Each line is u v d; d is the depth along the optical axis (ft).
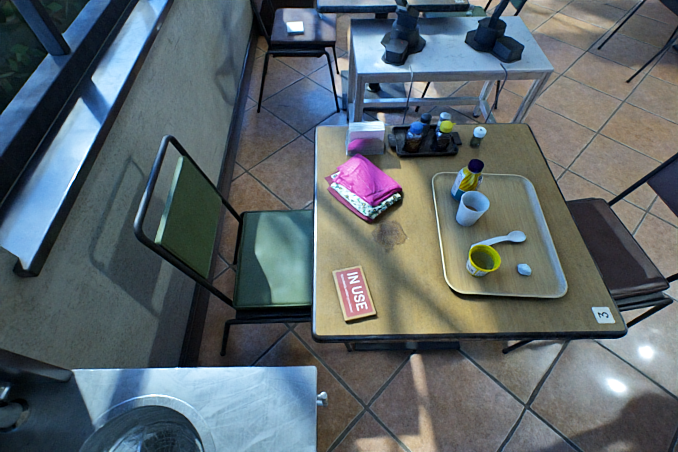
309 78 8.382
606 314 2.698
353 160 3.561
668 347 4.868
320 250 3.026
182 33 4.594
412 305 2.747
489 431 4.318
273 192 6.435
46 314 2.331
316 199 3.336
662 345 4.883
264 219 4.212
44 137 2.727
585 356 4.806
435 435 4.297
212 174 5.707
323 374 4.691
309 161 6.863
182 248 3.017
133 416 1.858
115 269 3.088
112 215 3.056
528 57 5.228
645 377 4.655
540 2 10.423
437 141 3.560
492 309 2.726
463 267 2.914
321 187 3.418
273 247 4.004
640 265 3.846
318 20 6.815
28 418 1.742
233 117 6.900
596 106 7.752
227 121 6.603
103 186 2.939
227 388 1.816
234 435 1.699
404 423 4.370
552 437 4.280
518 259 2.953
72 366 2.559
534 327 2.647
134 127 3.422
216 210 3.699
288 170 6.734
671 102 7.819
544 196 3.344
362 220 3.198
